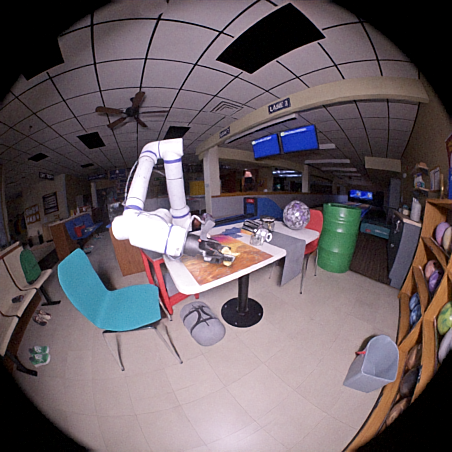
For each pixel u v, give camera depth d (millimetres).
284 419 270
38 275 706
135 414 259
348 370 413
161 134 3173
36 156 1179
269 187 10892
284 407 351
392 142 1409
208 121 2773
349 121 1617
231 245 848
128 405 305
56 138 1228
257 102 1922
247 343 879
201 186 7373
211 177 4684
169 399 433
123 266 1725
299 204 924
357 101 936
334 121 1860
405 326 349
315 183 16836
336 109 1420
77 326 759
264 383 548
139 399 377
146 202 6262
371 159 3058
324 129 2383
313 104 1325
